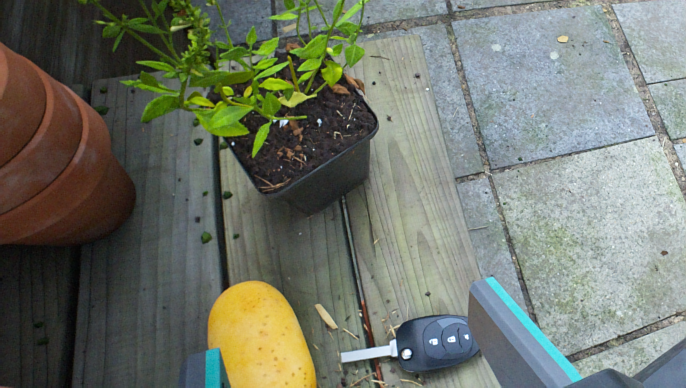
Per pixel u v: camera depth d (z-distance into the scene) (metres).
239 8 1.264
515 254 1.201
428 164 0.429
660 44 1.611
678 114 1.510
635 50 1.572
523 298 1.159
